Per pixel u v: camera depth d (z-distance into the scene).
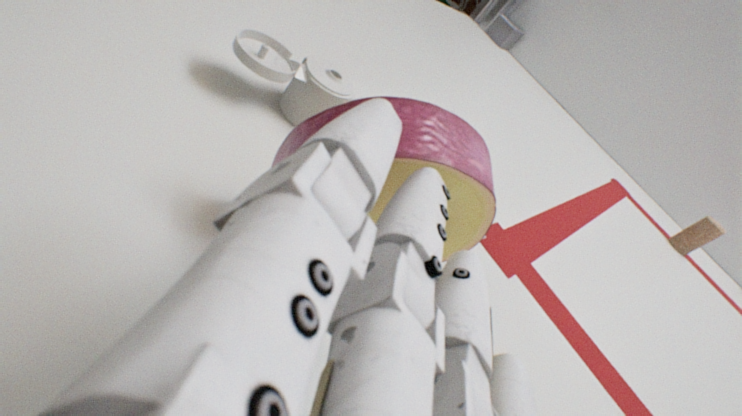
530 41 0.681
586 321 0.240
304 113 0.189
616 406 0.202
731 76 0.537
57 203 0.109
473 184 0.117
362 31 0.337
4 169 0.107
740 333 0.411
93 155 0.124
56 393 0.085
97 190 0.118
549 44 0.664
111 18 0.168
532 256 0.253
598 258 0.318
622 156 0.620
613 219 0.413
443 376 0.064
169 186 0.133
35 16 0.146
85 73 0.142
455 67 0.436
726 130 0.545
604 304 0.270
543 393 0.176
